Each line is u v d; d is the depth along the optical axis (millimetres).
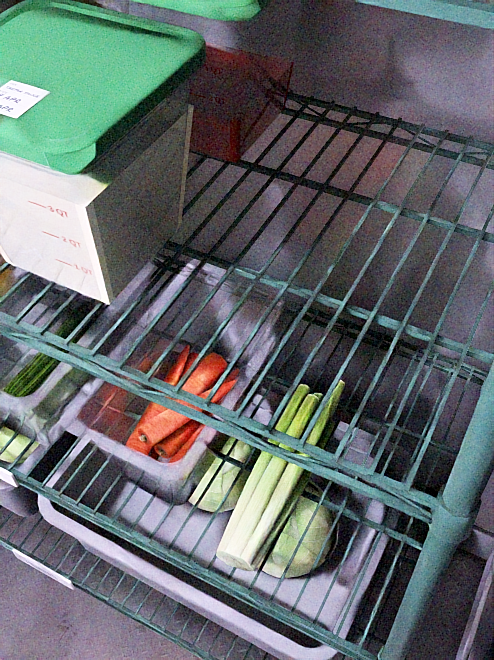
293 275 660
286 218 1056
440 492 509
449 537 519
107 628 1360
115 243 595
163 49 563
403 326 616
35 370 1008
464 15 265
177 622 1364
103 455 1257
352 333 1133
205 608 1016
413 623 666
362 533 1269
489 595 1268
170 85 536
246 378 1412
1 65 554
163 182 626
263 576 1222
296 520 1131
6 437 1297
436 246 957
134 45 569
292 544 1122
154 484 1345
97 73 541
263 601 833
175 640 1185
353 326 1113
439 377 1135
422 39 771
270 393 1261
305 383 1326
